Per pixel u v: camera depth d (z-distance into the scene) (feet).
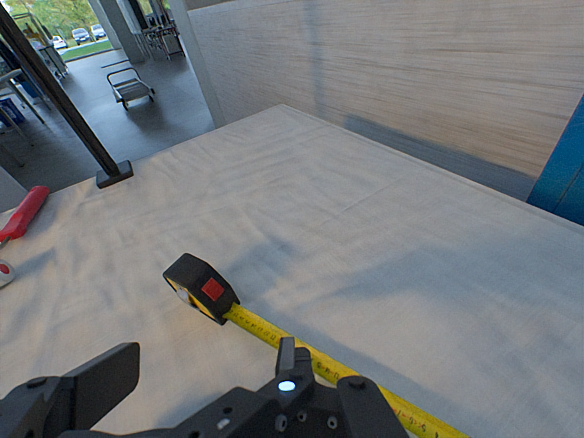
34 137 12.853
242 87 5.101
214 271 0.704
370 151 1.296
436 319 0.653
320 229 0.957
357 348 0.636
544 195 1.120
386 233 0.887
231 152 1.569
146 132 10.364
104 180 1.504
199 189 1.318
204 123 9.928
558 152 1.013
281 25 3.151
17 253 1.188
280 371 0.302
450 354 0.591
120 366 0.378
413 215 0.926
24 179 8.976
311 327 0.694
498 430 0.487
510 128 1.674
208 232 1.058
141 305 0.847
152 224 1.168
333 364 0.594
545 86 1.442
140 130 10.688
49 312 0.895
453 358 0.585
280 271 0.849
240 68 4.754
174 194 1.326
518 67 1.499
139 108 13.389
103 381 0.345
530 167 1.683
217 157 1.552
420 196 0.992
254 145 1.584
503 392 0.526
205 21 5.089
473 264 0.745
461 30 1.645
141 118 11.964
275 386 0.259
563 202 1.075
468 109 1.831
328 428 0.244
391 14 1.969
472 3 1.536
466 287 0.699
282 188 1.195
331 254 0.863
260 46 3.795
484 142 1.846
